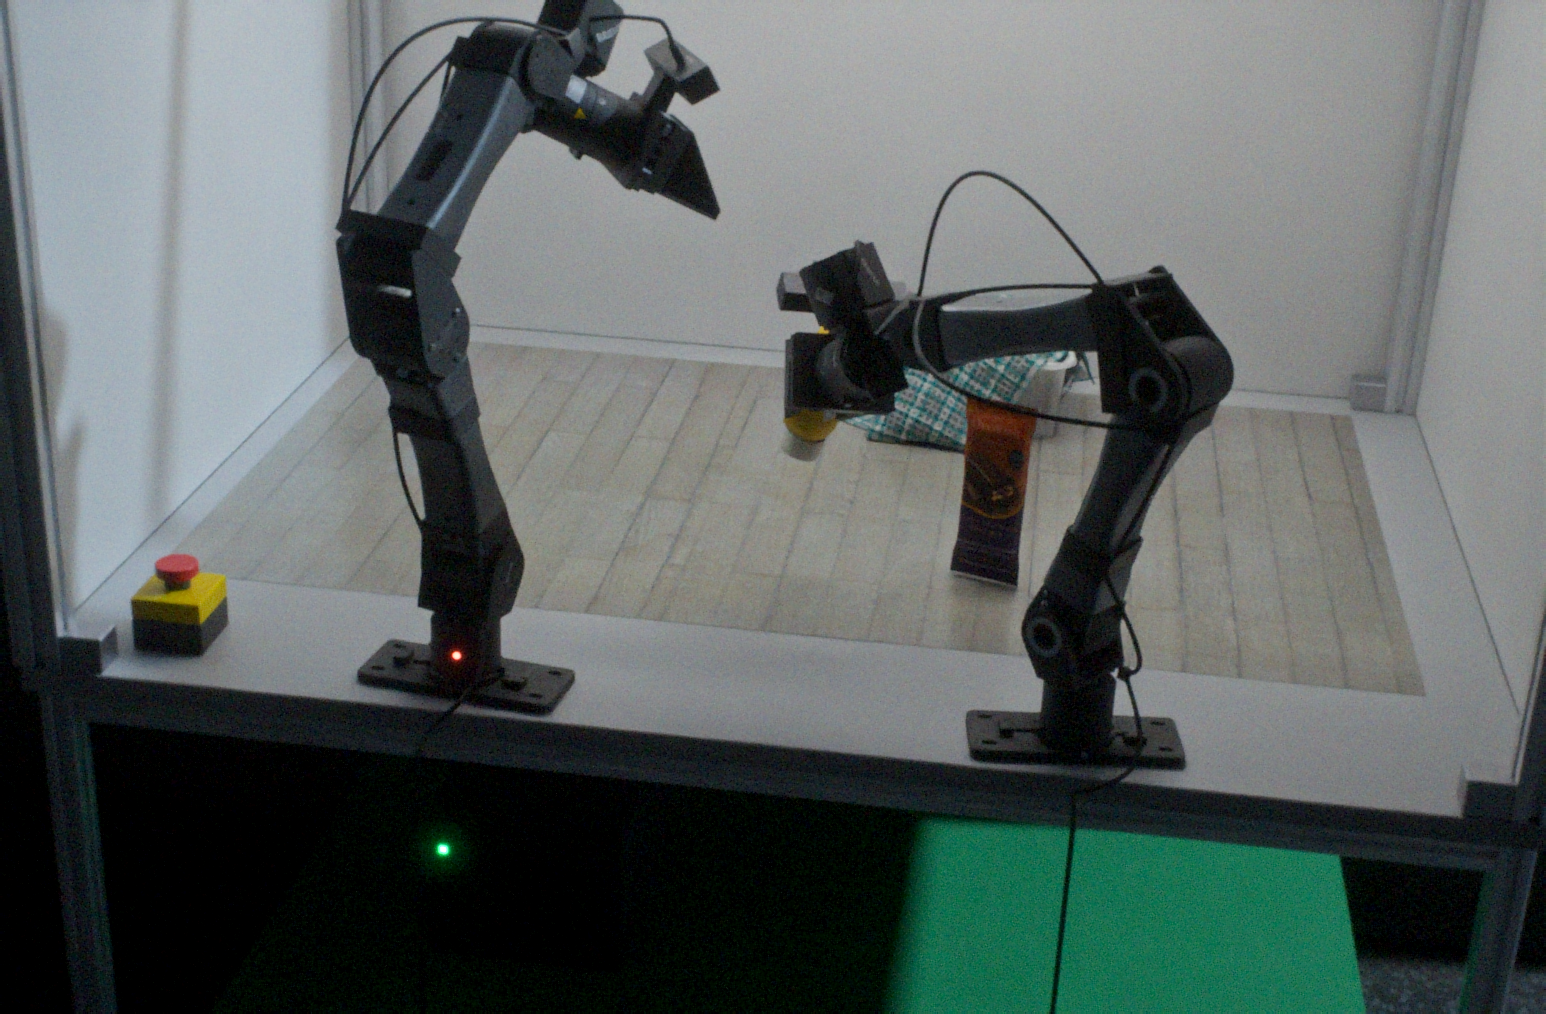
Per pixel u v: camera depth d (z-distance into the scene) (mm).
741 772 1986
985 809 1964
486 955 2716
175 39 2257
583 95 1941
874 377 2000
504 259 2925
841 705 2031
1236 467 2605
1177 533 2421
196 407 2405
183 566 2066
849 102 2777
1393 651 2176
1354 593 2296
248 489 2432
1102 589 1890
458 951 2719
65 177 2037
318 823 3431
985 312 1881
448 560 1987
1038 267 2827
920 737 1981
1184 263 2798
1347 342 2809
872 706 2031
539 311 2947
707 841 2981
